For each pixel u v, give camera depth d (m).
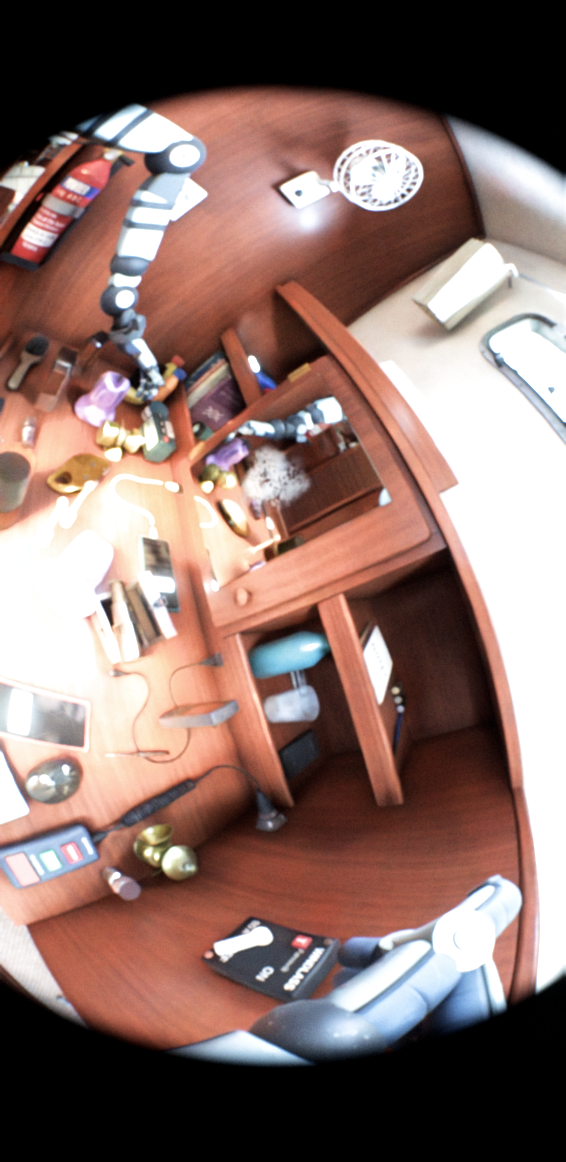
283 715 0.586
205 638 0.571
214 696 0.529
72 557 0.340
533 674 0.284
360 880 0.202
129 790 0.317
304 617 0.608
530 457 0.324
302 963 0.086
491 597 0.355
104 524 0.473
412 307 0.514
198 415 0.729
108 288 0.284
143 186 0.129
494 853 0.154
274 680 0.612
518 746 0.249
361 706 0.394
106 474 0.509
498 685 0.279
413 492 0.371
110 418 0.533
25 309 0.328
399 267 0.481
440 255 0.418
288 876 0.241
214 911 0.182
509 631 0.325
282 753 0.512
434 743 0.504
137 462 0.592
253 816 0.431
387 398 0.381
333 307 0.622
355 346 0.411
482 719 0.488
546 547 0.300
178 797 0.354
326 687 0.699
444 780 0.353
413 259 0.447
